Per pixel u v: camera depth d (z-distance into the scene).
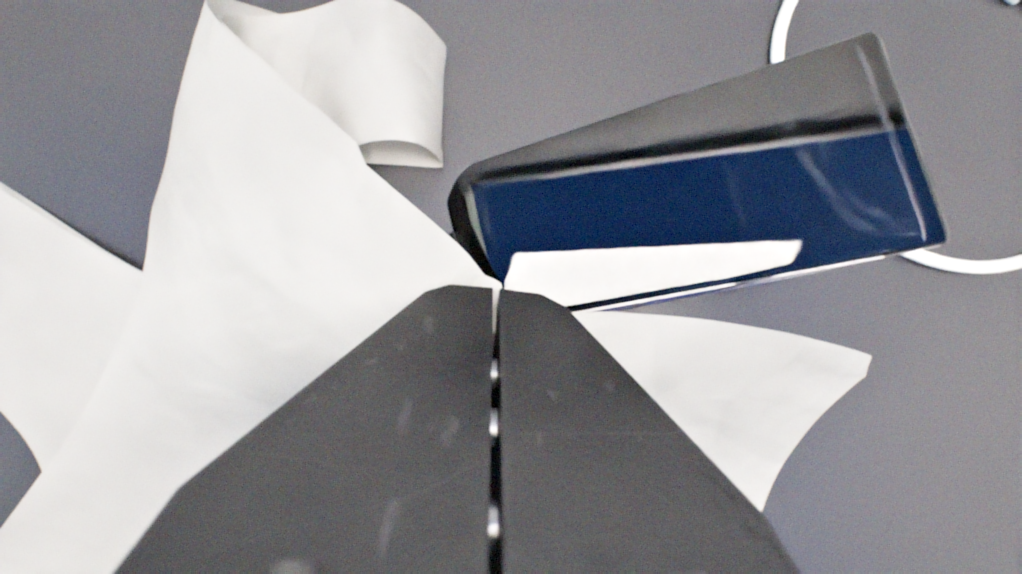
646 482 0.058
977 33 0.222
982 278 0.203
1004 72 0.221
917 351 0.193
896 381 0.190
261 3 0.177
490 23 0.189
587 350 0.085
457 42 0.186
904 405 0.189
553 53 0.191
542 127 0.185
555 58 0.190
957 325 0.198
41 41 0.164
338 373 0.068
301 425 0.058
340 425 0.059
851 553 0.177
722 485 0.059
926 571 0.180
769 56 0.204
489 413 0.065
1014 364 0.199
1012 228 0.209
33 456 0.146
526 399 0.069
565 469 0.058
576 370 0.078
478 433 0.061
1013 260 0.200
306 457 0.053
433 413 0.063
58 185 0.159
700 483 0.059
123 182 0.161
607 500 0.054
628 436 0.065
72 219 0.158
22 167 0.158
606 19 0.196
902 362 0.192
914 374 0.192
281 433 0.056
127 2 0.170
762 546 0.052
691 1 0.203
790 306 0.189
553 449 0.060
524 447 0.060
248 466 0.051
